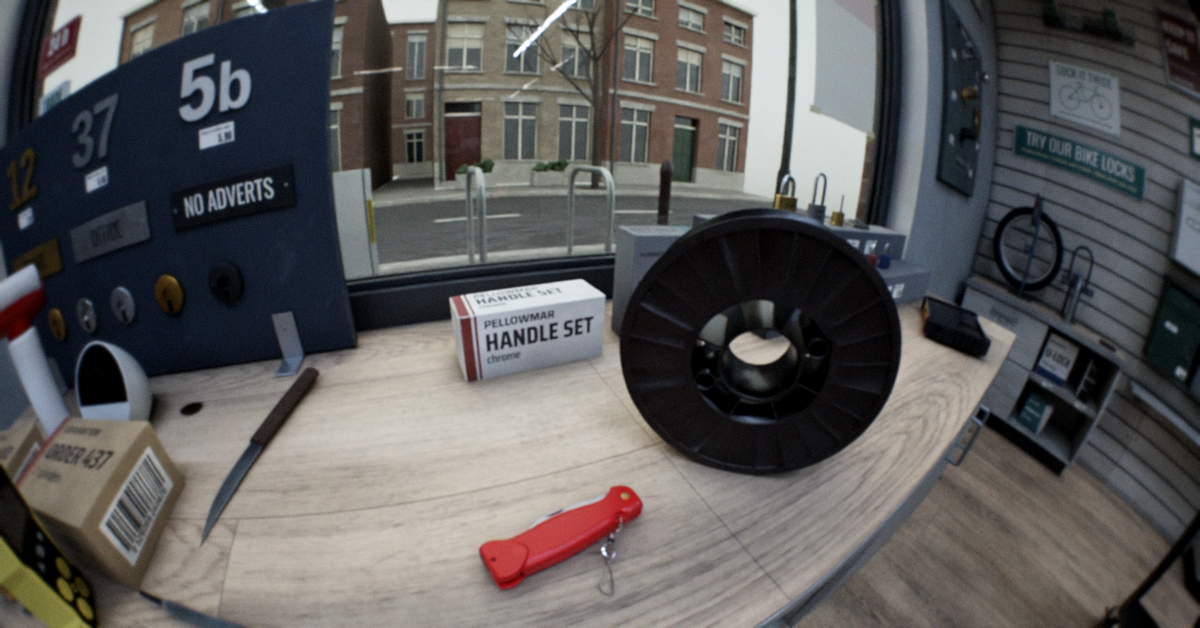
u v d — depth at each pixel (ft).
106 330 0.764
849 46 2.067
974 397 1.148
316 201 1.123
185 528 0.490
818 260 0.662
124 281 0.779
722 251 0.727
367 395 1.133
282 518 0.637
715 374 0.851
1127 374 1.624
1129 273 1.556
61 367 0.595
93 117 0.437
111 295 0.749
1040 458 2.735
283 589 0.479
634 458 0.969
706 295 0.775
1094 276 2.235
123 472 0.372
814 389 0.763
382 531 0.683
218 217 0.944
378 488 0.794
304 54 0.878
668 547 0.712
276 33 0.787
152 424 0.740
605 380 1.313
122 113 0.537
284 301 1.195
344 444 0.911
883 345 0.662
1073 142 2.099
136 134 0.620
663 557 0.689
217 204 0.924
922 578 2.021
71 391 0.646
